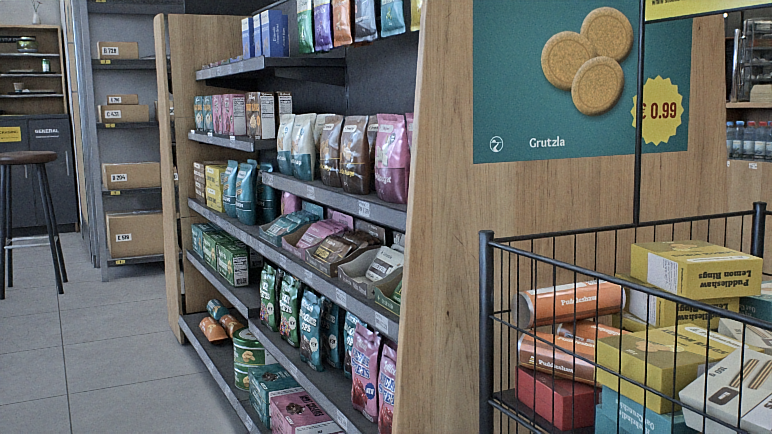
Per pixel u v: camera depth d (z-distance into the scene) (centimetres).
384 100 195.5
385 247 157.5
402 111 186.4
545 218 126.9
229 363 249.1
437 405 122.7
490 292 108.4
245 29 229.6
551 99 124.2
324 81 216.7
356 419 145.9
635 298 112.1
